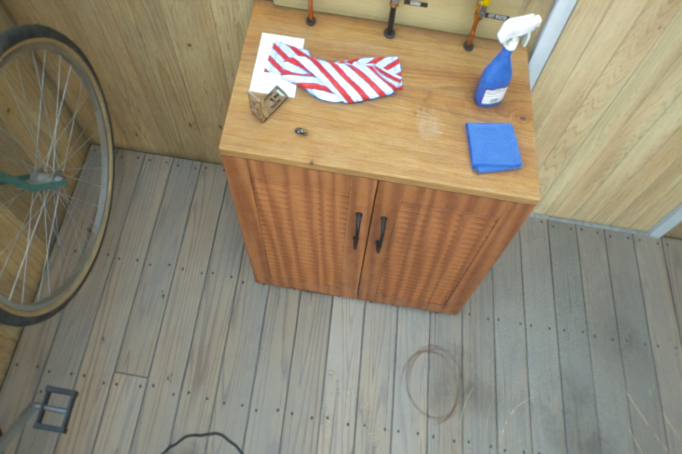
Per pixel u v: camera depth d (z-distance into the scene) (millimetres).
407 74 1235
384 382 1709
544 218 2014
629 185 1771
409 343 1771
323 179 1164
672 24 1215
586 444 1657
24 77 1595
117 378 1664
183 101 1735
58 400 1624
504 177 1123
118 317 1751
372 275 1586
